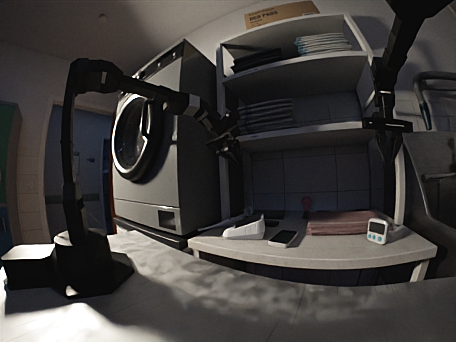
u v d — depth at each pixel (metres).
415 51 0.359
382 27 0.454
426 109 0.344
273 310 0.167
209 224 0.665
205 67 0.689
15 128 0.556
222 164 0.682
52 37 0.617
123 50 1.336
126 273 0.237
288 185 0.868
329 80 0.610
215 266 0.308
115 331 0.102
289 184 0.865
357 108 0.663
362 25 0.538
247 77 0.652
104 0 0.575
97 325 0.099
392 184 0.495
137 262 0.302
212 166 0.709
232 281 0.251
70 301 0.117
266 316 0.157
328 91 0.714
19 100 0.624
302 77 0.622
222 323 0.150
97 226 2.555
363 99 0.615
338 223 0.454
